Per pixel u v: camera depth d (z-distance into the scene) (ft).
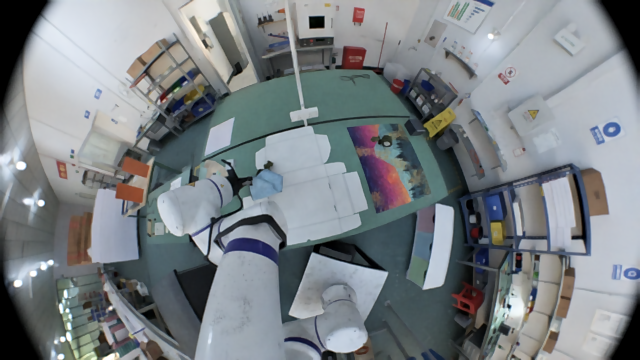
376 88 2.791
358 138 2.281
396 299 3.510
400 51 5.067
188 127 5.758
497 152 2.033
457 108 3.704
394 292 3.611
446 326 2.583
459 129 3.751
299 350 0.567
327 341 0.719
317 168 2.106
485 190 3.049
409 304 3.382
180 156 5.092
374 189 2.034
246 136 2.297
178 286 1.162
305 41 3.518
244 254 0.421
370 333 2.710
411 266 3.681
